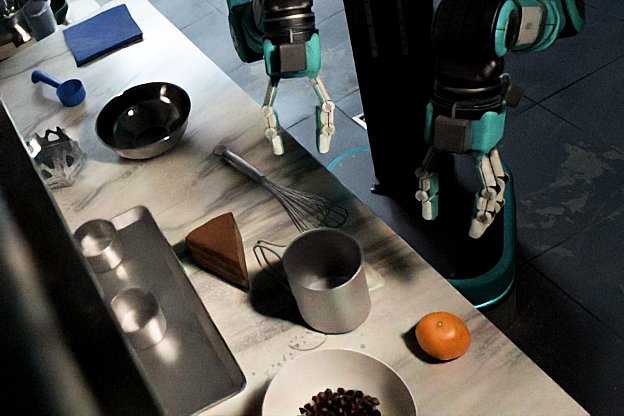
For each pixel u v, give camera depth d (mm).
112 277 1246
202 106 1464
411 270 1050
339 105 2544
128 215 1316
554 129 2151
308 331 1045
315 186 1219
